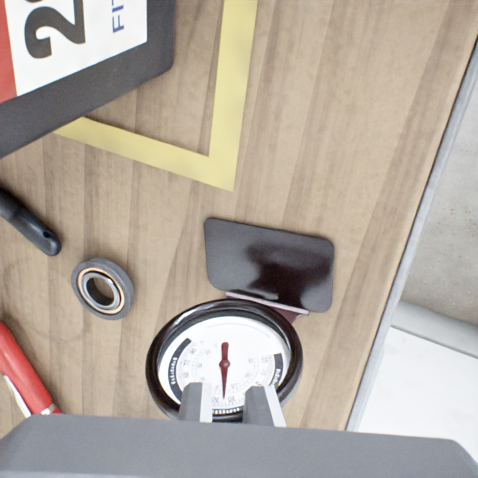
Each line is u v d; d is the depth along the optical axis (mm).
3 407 412
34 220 302
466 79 194
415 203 219
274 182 239
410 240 228
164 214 271
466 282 1225
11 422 417
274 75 217
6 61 150
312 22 203
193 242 271
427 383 1127
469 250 1190
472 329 1250
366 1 193
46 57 163
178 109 241
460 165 1119
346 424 290
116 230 288
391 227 227
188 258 277
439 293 1263
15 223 299
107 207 283
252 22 209
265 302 267
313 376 279
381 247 232
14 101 157
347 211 231
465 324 1260
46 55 163
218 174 245
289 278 255
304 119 221
